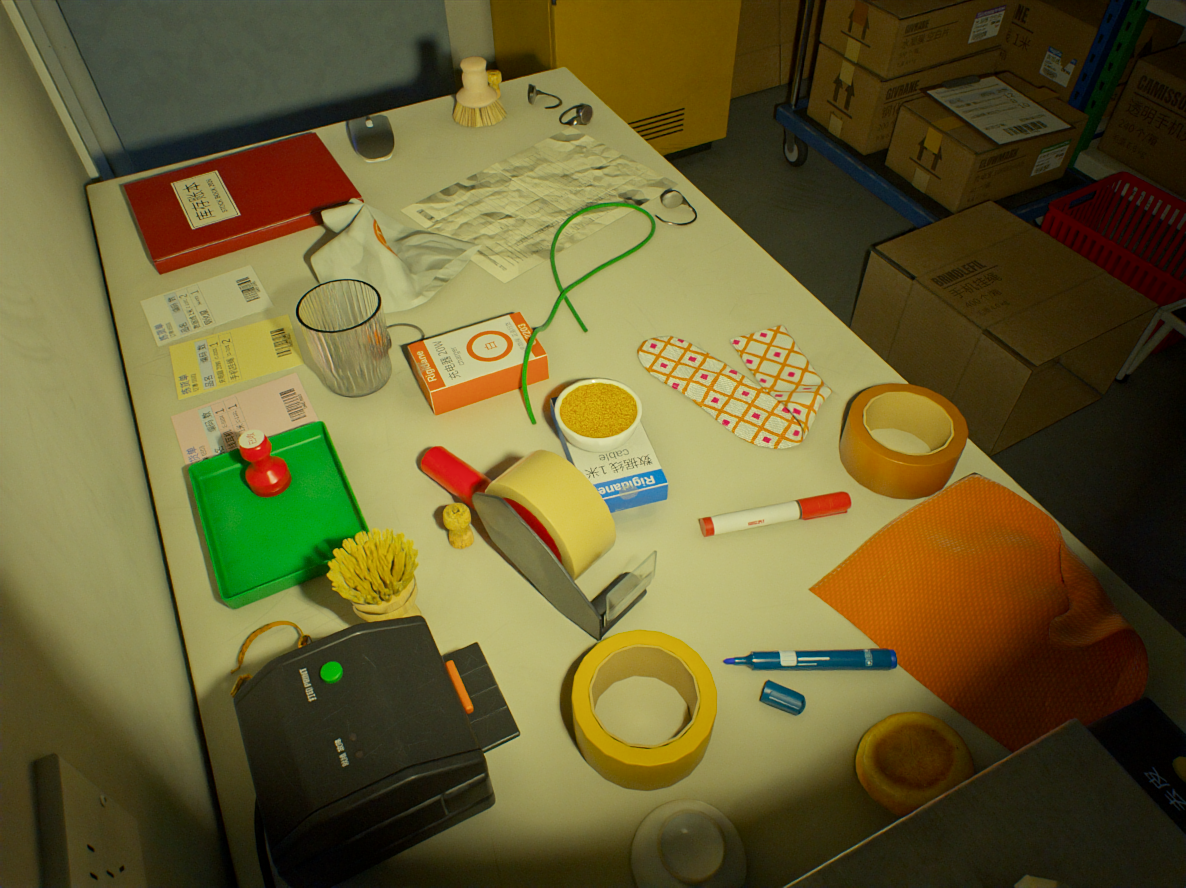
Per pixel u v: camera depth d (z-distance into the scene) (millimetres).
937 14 2115
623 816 607
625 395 801
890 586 715
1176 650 680
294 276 1023
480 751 550
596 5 2149
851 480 800
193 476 803
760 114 2842
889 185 2253
